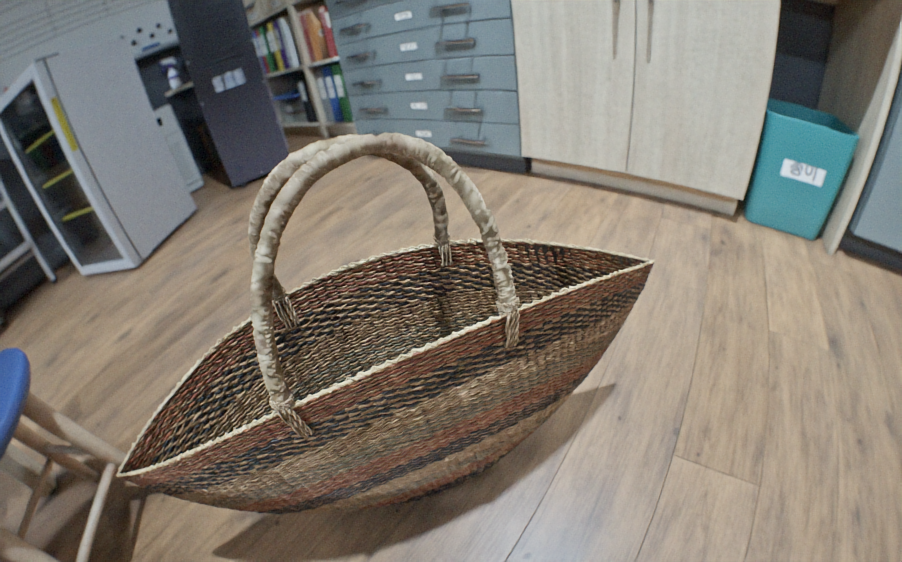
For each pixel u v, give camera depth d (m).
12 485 0.399
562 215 0.957
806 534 0.271
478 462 0.403
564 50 0.836
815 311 0.546
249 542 0.391
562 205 1.000
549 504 0.409
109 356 0.733
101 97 0.873
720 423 0.439
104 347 0.766
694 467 0.400
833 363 0.447
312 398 0.200
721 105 0.679
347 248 0.970
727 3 0.533
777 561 0.263
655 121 0.808
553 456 0.462
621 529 0.362
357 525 0.414
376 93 1.319
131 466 0.244
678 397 0.492
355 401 0.217
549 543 0.368
